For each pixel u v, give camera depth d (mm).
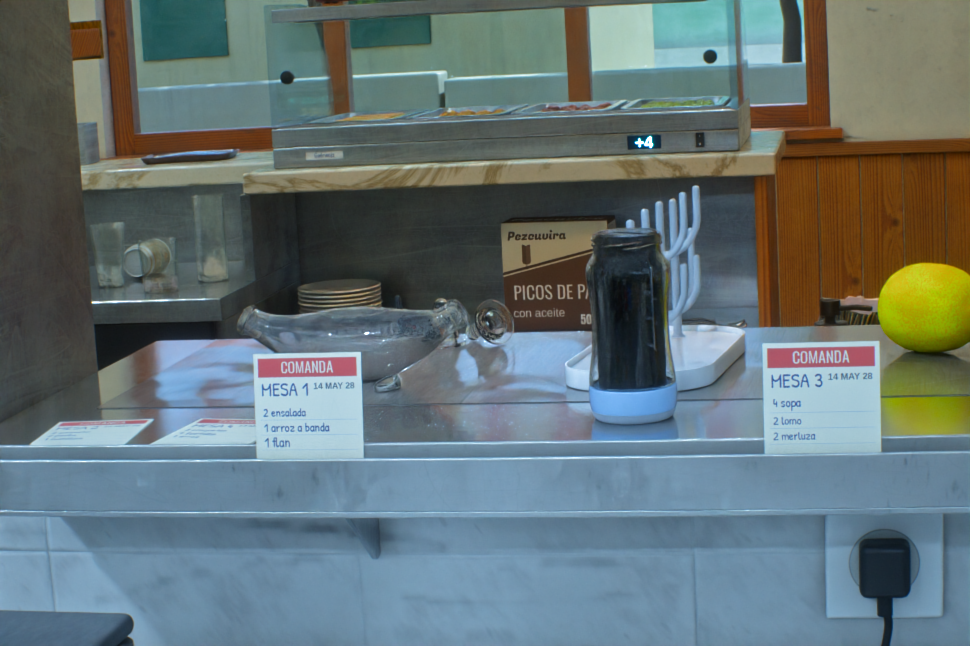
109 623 1178
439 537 1405
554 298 3523
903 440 1195
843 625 1360
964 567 1336
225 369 1621
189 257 3859
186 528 1442
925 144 4871
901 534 1330
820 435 1204
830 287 4994
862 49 4876
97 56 1829
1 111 1470
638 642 1391
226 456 1282
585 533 1384
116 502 1292
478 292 3759
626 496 1224
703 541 1368
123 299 3390
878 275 4964
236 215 3825
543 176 3390
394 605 1422
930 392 1371
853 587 1344
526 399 1430
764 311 3369
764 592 1367
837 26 4878
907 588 1313
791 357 1205
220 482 1275
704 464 1211
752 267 3649
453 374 1543
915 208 4915
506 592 1403
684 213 1471
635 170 3358
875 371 1195
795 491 1203
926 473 1185
